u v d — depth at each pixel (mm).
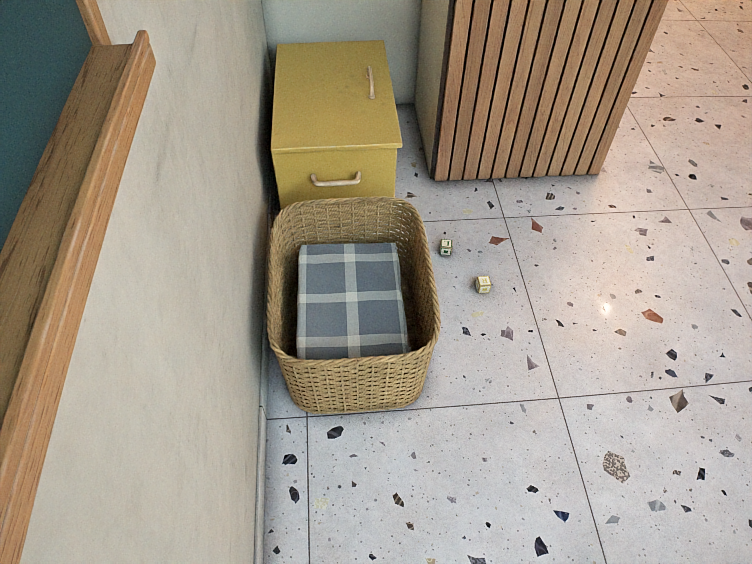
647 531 1155
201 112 854
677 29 2449
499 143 1698
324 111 1503
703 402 1338
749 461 1247
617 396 1348
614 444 1273
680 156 1902
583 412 1322
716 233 1682
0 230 298
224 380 913
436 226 1684
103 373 455
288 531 1153
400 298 1334
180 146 727
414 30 1838
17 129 319
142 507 518
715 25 2485
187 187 752
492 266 1592
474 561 1121
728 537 1145
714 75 2224
